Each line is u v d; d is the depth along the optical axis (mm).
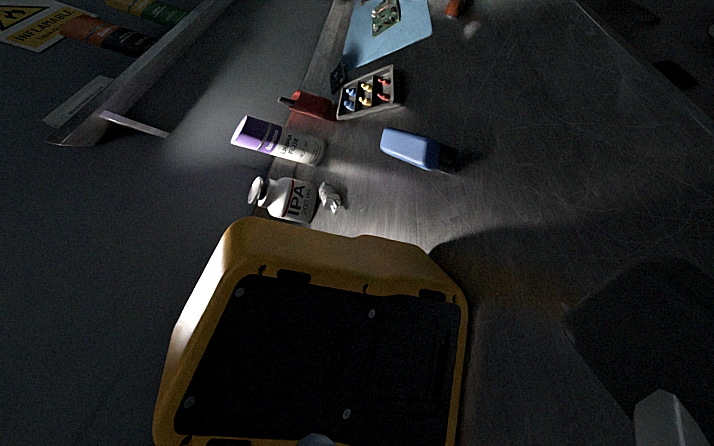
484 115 276
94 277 370
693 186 146
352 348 161
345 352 159
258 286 157
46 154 435
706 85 655
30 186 404
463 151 271
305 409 144
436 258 232
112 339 342
